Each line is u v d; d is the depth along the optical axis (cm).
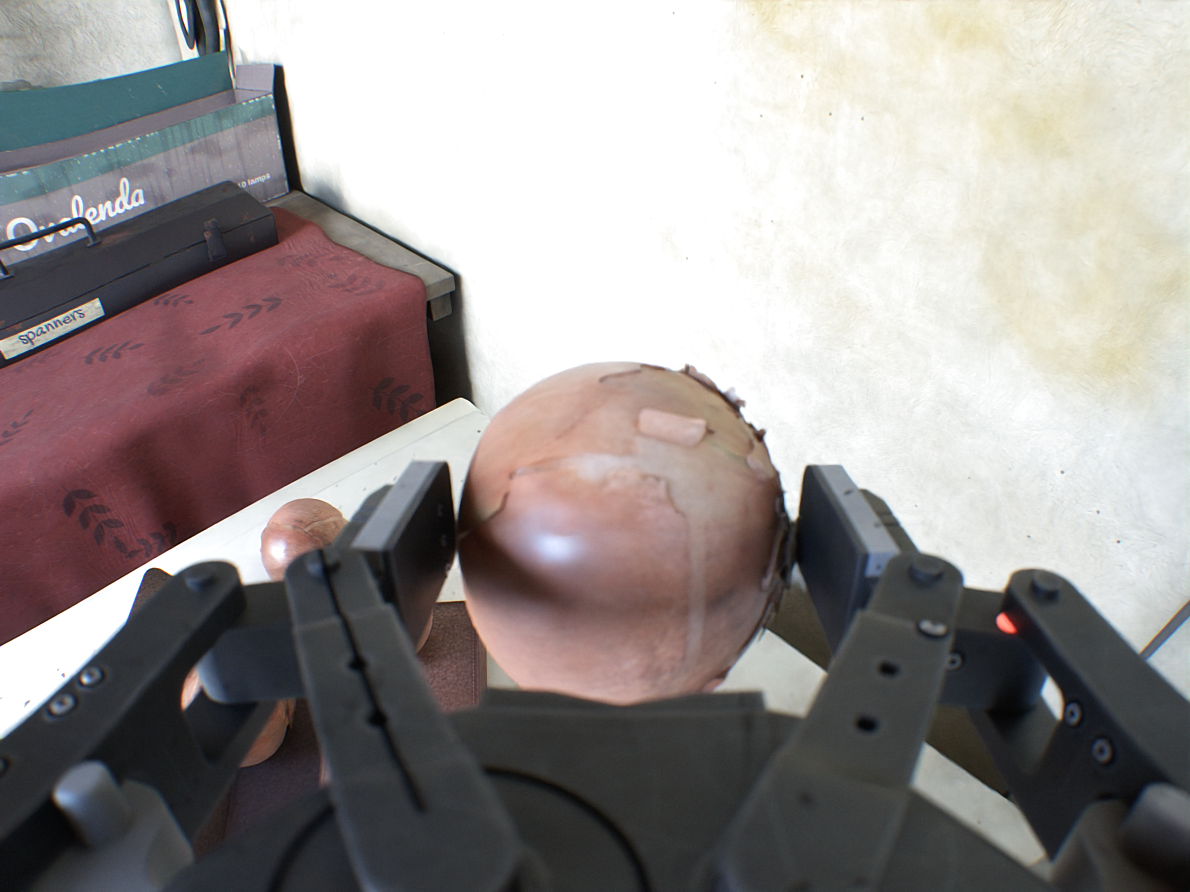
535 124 59.8
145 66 139.6
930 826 5.0
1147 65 23.8
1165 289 27.3
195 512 69.5
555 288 69.5
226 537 53.2
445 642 43.6
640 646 11.1
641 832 5.3
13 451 55.0
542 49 54.2
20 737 5.5
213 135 95.1
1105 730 5.9
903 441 46.0
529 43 55.0
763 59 39.9
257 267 85.9
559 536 11.1
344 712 5.8
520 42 55.7
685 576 11.1
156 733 6.5
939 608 8.0
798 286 47.1
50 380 66.0
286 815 5.2
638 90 49.1
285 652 8.8
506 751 6.2
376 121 82.3
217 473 69.5
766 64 39.9
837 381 48.3
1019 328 35.4
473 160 69.9
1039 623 7.5
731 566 11.6
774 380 53.0
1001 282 35.1
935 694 5.9
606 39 48.6
